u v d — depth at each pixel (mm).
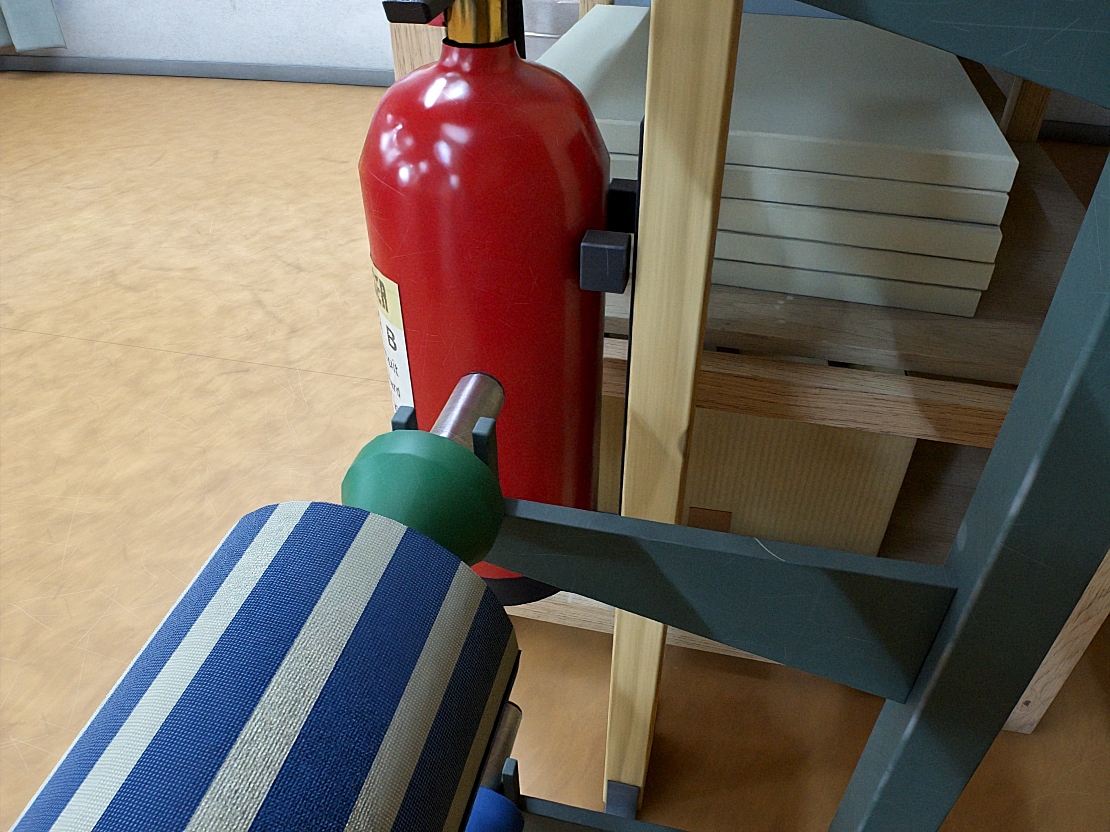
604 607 923
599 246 449
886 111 740
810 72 843
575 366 516
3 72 3113
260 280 1709
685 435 520
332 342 1516
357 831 198
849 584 349
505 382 496
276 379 1421
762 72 841
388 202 444
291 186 2119
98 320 1583
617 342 735
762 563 353
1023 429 290
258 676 212
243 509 1164
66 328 1560
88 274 1737
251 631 224
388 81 2822
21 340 1526
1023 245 858
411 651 236
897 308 750
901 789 407
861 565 347
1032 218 915
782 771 850
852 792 466
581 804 823
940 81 825
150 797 185
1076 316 257
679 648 976
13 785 828
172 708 205
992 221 681
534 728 892
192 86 2882
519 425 518
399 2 346
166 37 2916
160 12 2863
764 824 805
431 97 428
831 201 704
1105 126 2386
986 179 663
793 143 685
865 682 385
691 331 473
